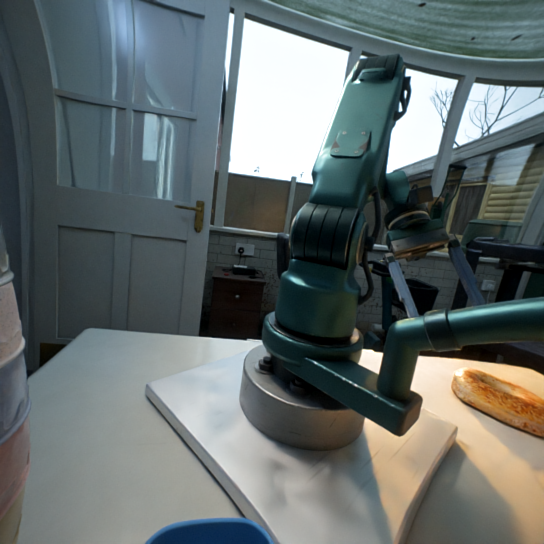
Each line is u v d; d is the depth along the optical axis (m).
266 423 0.313
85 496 0.257
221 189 2.365
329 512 0.246
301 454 0.296
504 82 2.410
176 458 0.294
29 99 1.477
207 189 1.610
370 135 0.341
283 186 6.180
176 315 1.743
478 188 4.301
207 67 1.502
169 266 1.686
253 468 0.274
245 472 0.269
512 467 0.363
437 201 2.481
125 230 1.620
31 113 1.487
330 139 0.357
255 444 0.301
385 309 2.187
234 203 6.166
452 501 0.303
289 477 0.270
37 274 1.629
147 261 1.672
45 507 0.254
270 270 2.504
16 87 1.511
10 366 0.157
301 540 0.226
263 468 0.275
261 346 0.409
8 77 1.494
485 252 1.279
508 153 3.808
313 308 0.308
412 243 0.490
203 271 1.693
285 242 1.878
